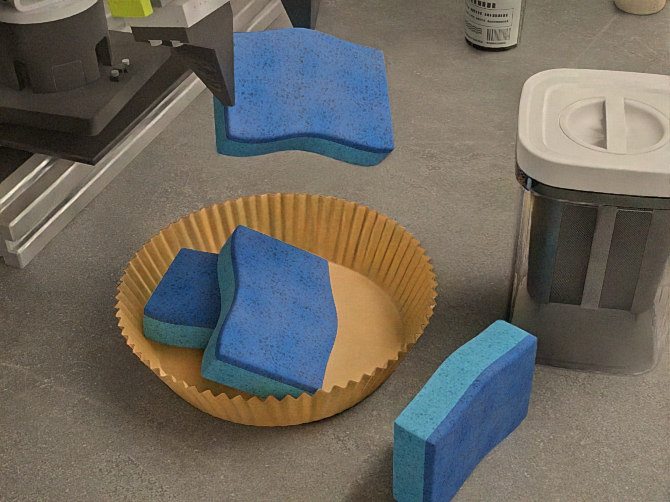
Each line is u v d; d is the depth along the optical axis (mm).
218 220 698
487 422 539
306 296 596
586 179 525
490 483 555
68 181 742
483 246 721
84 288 696
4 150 841
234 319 557
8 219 694
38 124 776
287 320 577
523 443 576
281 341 565
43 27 756
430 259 711
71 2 761
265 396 565
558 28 991
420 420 505
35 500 554
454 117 863
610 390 607
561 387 610
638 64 928
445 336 648
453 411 506
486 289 684
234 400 555
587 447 573
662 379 613
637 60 934
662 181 517
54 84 786
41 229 725
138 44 853
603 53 947
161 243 671
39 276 708
